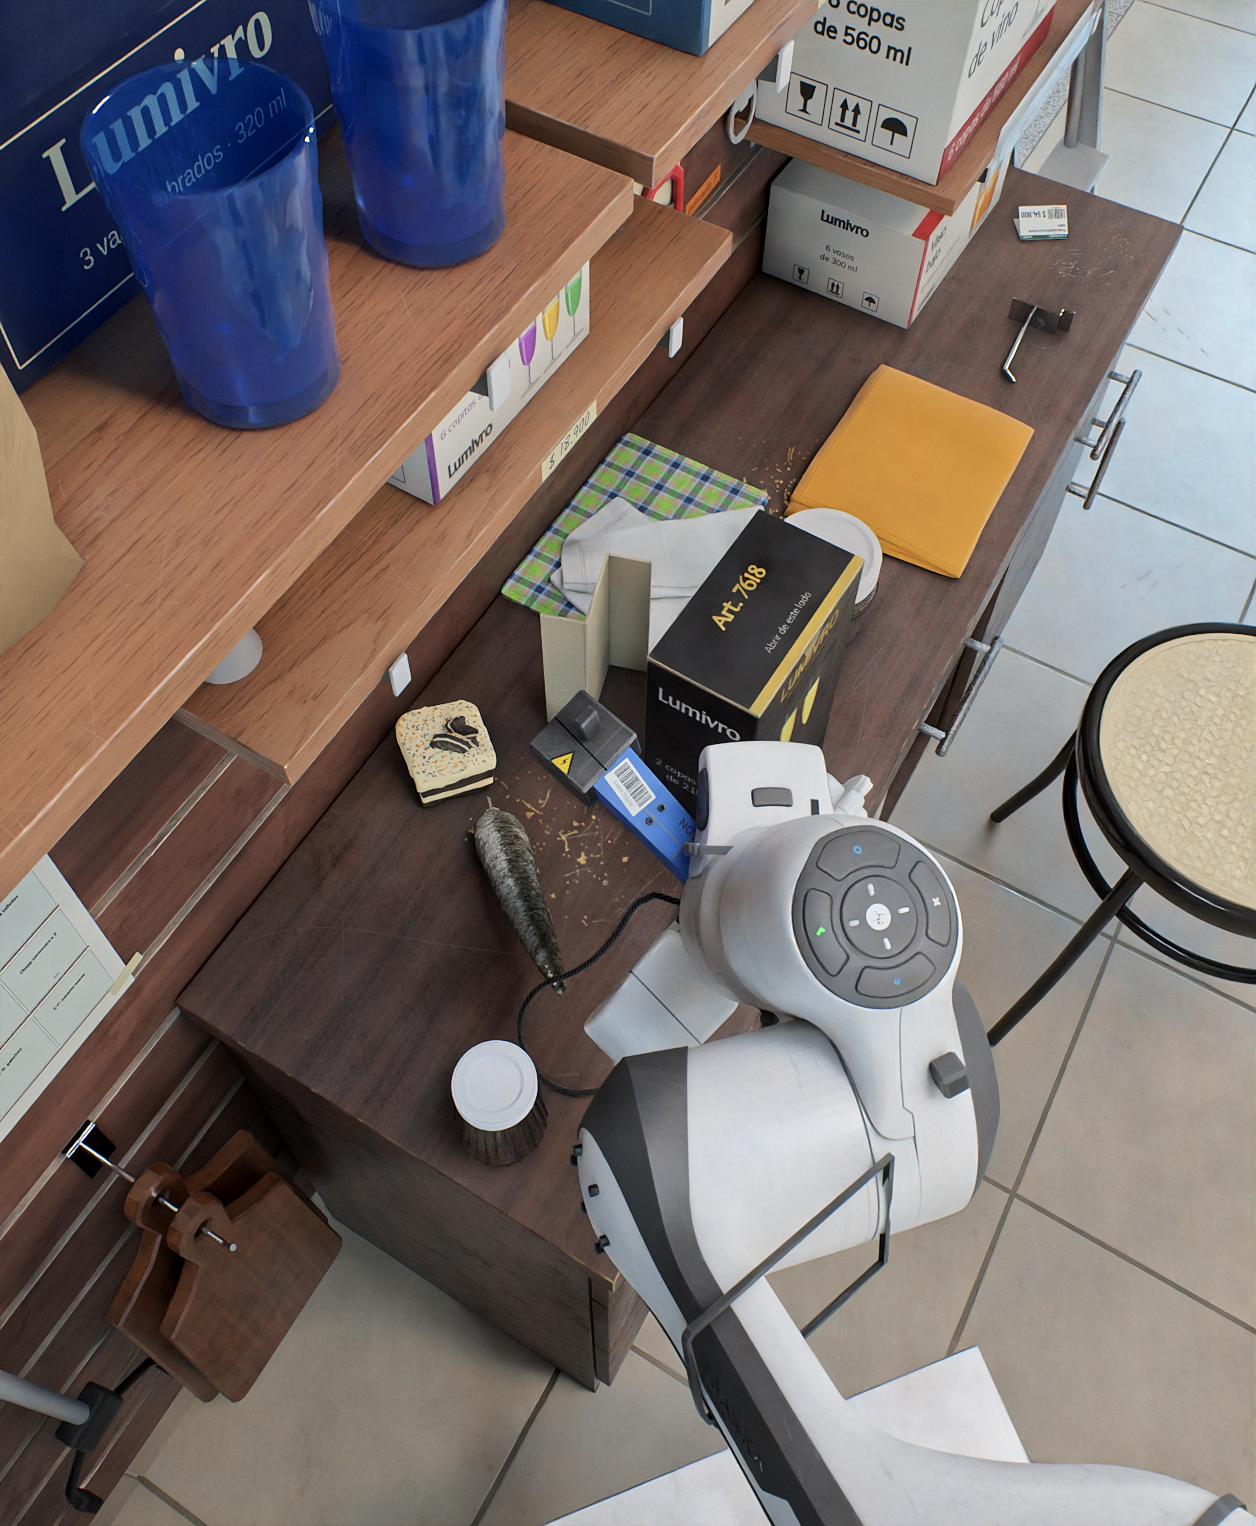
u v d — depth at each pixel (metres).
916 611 1.322
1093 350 1.534
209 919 1.088
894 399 1.467
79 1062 1.004
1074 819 1.591
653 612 1.303
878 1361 1.584
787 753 0.681
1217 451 2.414
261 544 0.512
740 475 1.418
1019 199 1.686
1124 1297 1.627
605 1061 1.067
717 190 1.394
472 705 1.202
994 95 1.319
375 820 1.183
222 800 1.029
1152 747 1.511
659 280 0.893
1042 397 1.491
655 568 1.326
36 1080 0.960
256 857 1.114
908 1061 0.531
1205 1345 1.600
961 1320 1.611
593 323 0.868
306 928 1.125
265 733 0.692
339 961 1.109
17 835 0.442
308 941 1.119
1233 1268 1.648
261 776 1.066
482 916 1.134
